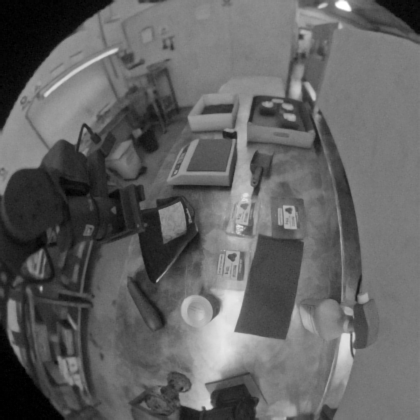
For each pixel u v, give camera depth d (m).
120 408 0.558
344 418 0.131
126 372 0.296
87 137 0.919
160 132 2.111
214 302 0.373
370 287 0.291
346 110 0.403
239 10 0.641
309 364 0.333
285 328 0.382
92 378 0.672
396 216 0.235
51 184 0.064
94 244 1.379
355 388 0.181
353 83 0.306
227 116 0.626
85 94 0.804
